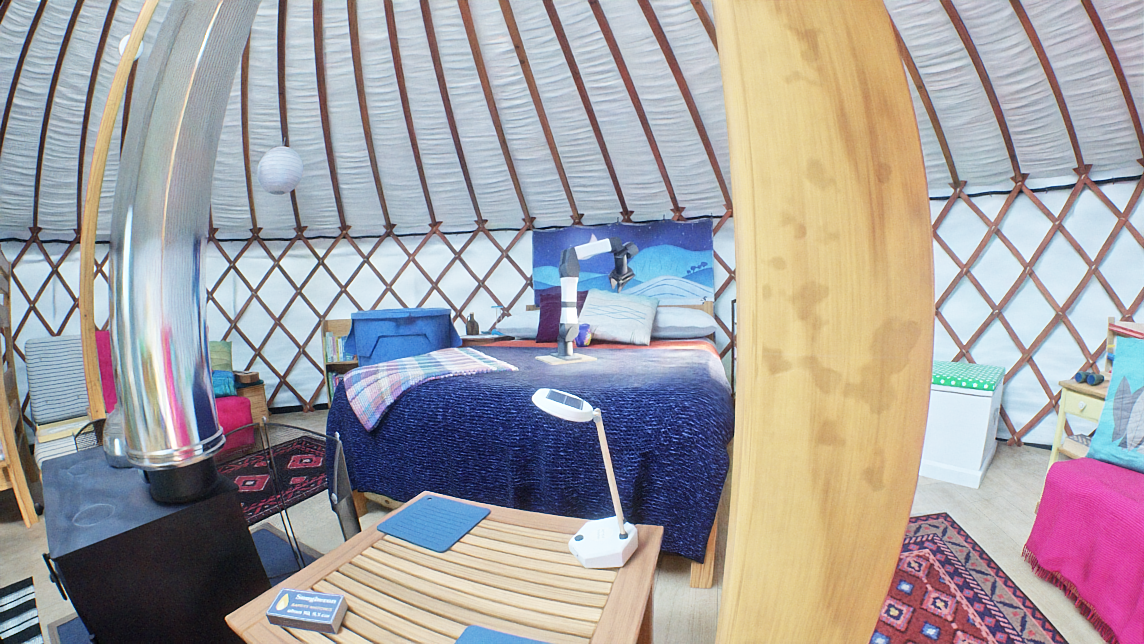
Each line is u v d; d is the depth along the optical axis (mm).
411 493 1222
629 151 2538
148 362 311
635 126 2327
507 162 2594
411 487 1220
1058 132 1070
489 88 2003
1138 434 487
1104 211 1043
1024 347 1552
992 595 667
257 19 1079
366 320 2074
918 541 1050
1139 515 336
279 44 1261
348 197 2574
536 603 479
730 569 121
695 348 1955
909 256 87
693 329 2475
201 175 386
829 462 95
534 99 2103
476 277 3263
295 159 1801
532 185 2883
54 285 838
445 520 686
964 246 1879
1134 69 489
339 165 2265
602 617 453
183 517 324
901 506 90
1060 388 1352
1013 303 1635
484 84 1965
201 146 370
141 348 302
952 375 1486
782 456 97
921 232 86
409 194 2754
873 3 82
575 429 1081
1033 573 667
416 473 1205
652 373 1350
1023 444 1522
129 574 194
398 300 3098
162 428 322
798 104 91
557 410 559
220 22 320
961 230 1884
